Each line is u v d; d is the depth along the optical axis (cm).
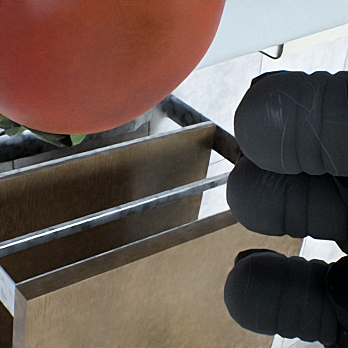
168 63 12.9
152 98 13.8
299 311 11.9
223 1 13.2
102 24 11.7
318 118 9.5
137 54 12.4
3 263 132.8
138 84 13.1
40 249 137.1
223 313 134.7
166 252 113.9
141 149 140.9
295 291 11.9
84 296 106.5
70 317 106.9
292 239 137.2
